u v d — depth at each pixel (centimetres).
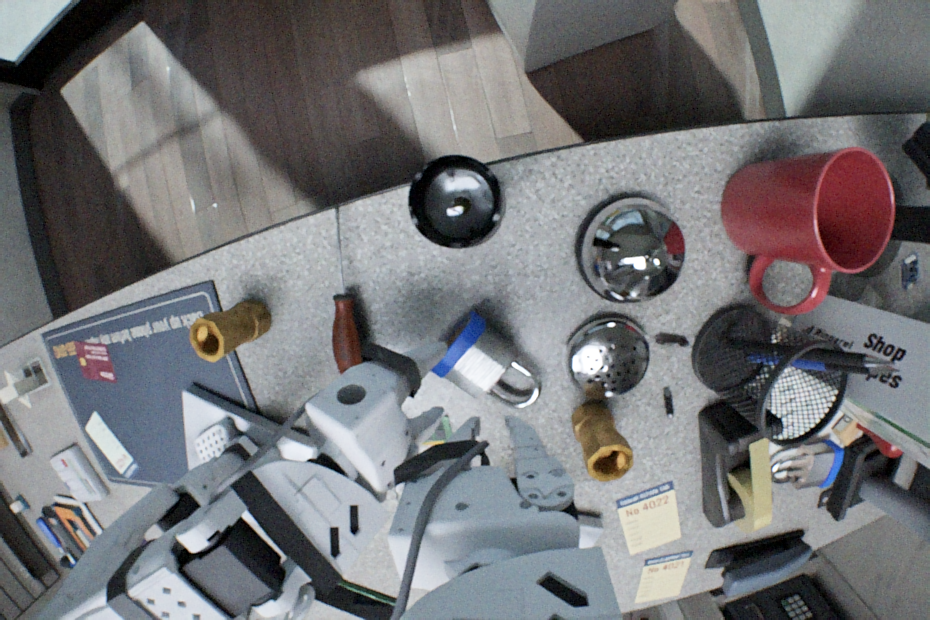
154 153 113.4
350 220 26.5
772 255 21.4
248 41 102.2
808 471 27.3
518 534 9.6
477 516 9.9
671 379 28.4
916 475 30.2
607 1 69.4
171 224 120.5
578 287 26.9
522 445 15.8
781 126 22.7
